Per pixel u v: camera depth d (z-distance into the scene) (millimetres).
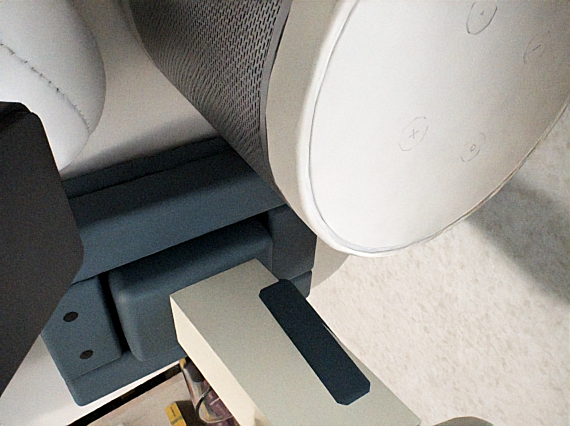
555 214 229
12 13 110
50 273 75
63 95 123
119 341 227
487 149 136
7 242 64
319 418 167
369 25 85
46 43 116
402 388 460
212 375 201
